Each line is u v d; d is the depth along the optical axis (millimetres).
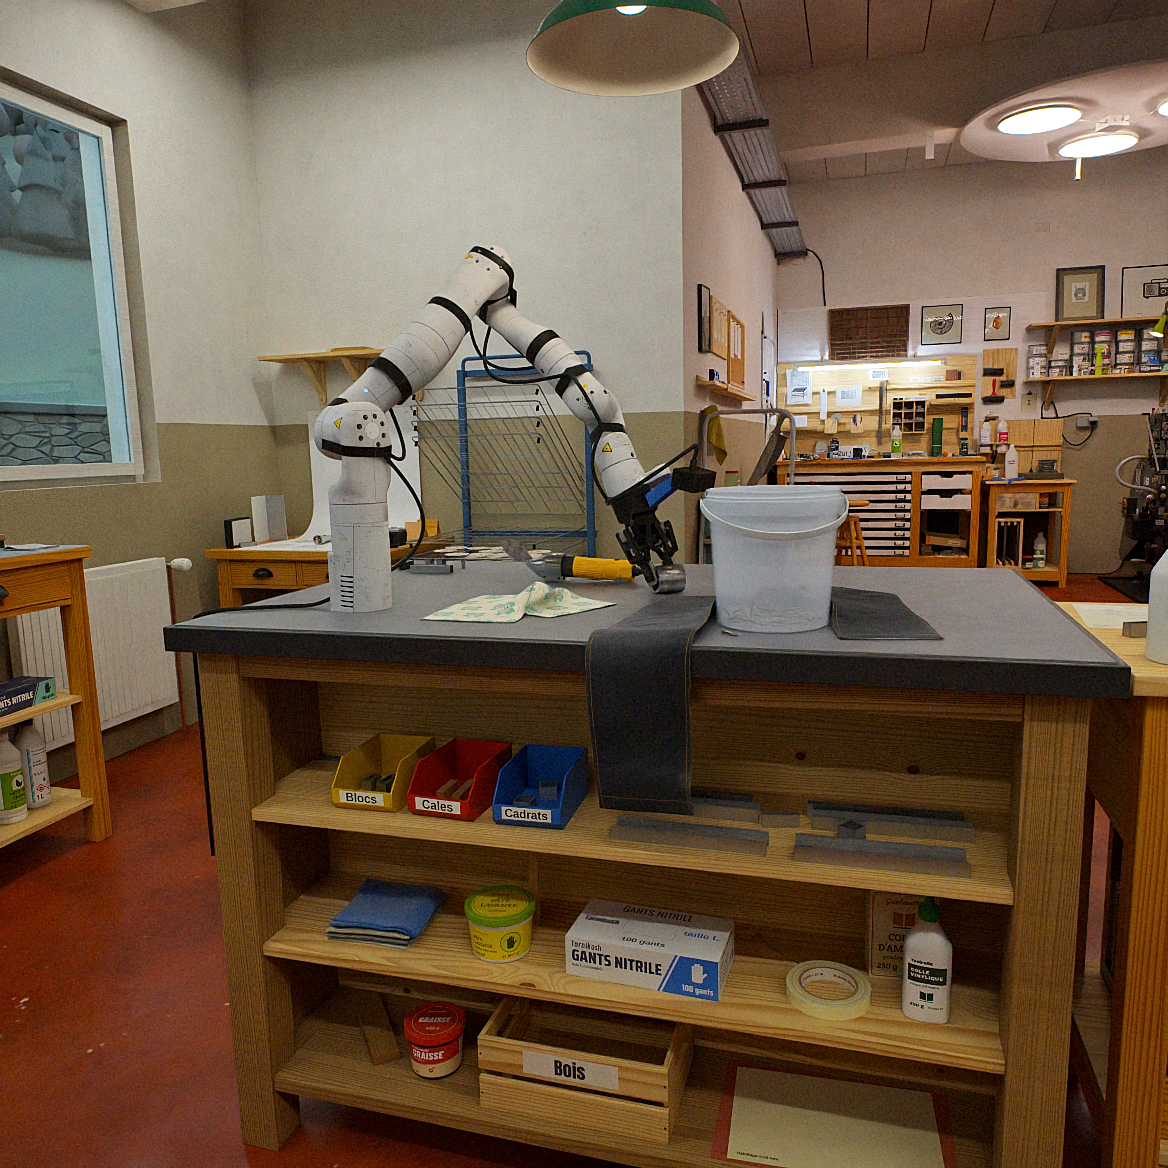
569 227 3909
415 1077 1497
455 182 4025
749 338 6068
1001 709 1089
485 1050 1407
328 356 4135
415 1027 1499
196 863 2607
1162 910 1168
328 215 4225
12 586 2463
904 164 7291
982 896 1129
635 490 1558
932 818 1289
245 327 4248
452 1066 1496
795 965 1376
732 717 1453
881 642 1146
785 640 1172
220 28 4043
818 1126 1367
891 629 1210
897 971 1331
